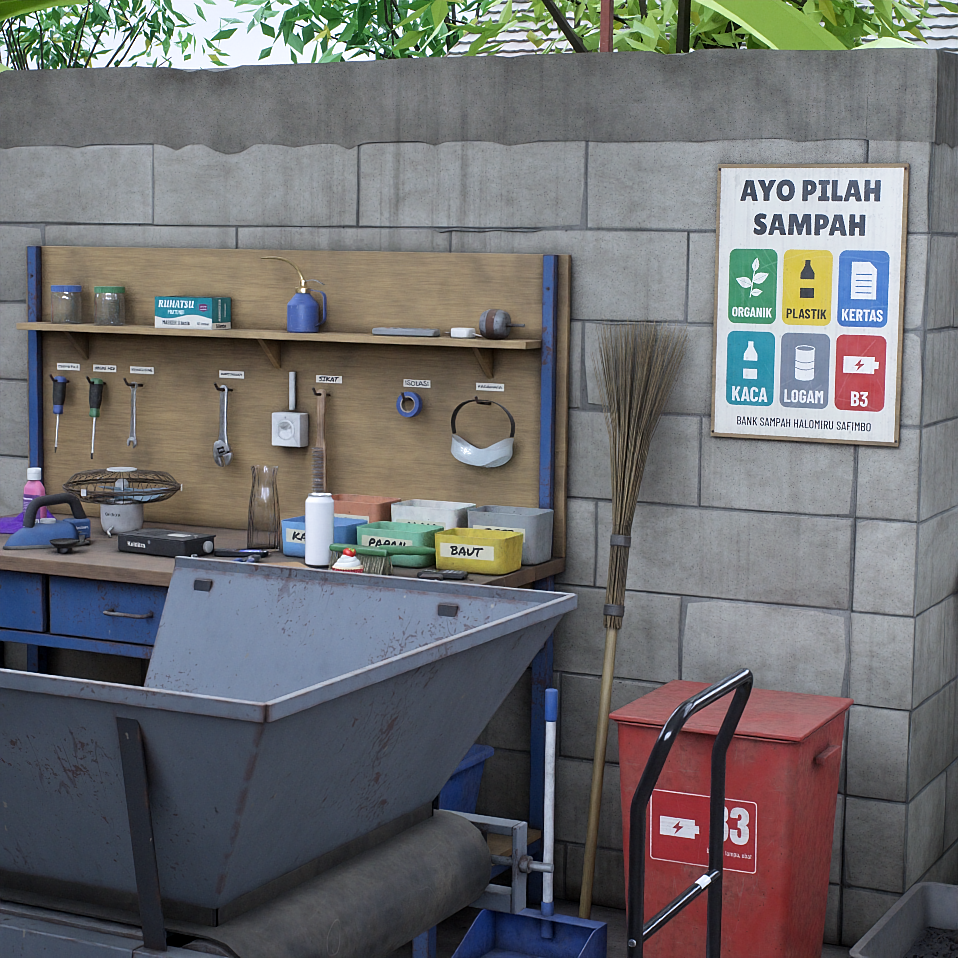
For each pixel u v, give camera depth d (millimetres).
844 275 4598
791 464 4709
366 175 5126
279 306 5244
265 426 5298
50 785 2413
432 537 4794
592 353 4841
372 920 2593
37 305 5559
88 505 5572
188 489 5423
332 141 5157
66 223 5548
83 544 5052
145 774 2305
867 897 4726
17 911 2482
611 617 4750
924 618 4690
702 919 4358
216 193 5325
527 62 4902
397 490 5143
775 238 4660
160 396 5434
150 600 4739
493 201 4978
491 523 4845
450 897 2782
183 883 2405
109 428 5517
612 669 4751
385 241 5120
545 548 4873
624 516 4761
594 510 4940
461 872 2810
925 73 4486
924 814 4807
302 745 2337
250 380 5304
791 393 4679
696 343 4782
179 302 5254
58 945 2412
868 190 4555
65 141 5520
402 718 2574
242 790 2273
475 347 4910
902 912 4272
